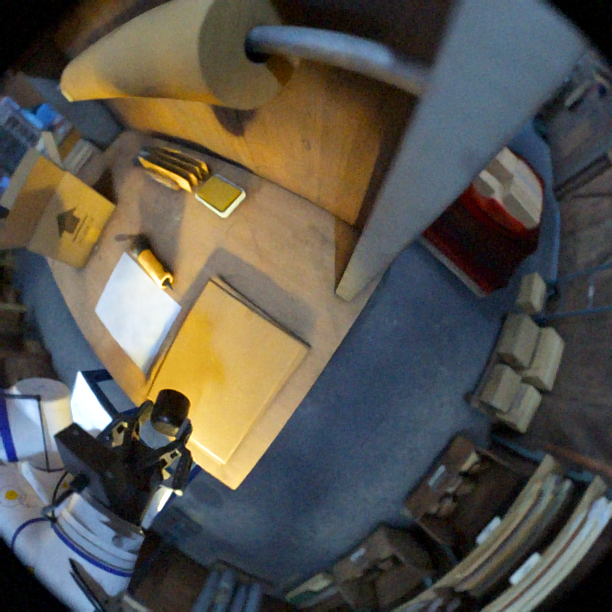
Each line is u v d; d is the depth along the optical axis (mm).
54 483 160
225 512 1155
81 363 1302
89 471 85
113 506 105
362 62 80
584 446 443
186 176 492
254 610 649
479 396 1153
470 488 958
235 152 463
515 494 689
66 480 192
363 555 911
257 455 434
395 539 921
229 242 497
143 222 512
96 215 465
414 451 1212
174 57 73
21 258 1500
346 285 370
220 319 461
